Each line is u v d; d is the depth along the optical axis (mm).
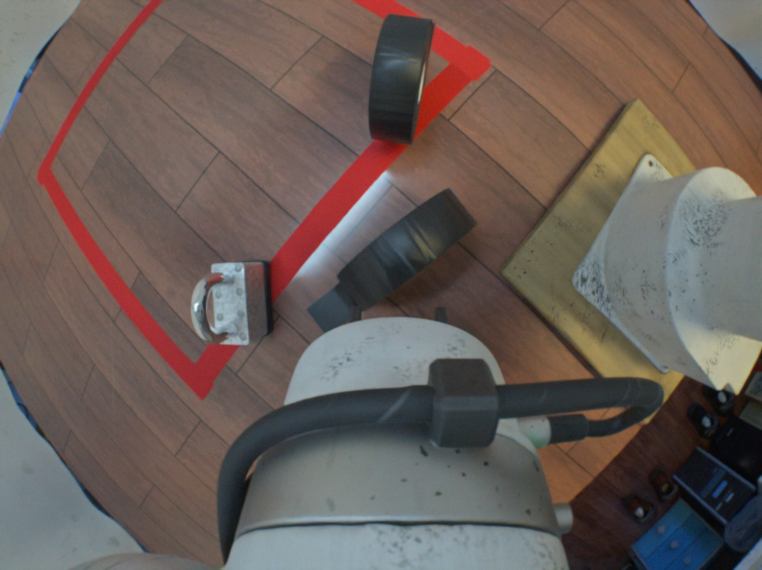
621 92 220
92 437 285
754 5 122
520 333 243
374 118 180
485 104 231
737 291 109
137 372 270
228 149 248
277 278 252
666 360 194
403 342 100
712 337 144
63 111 258
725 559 576
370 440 58
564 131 228
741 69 198
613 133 210
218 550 283
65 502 262
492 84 229
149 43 245
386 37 153
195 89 246
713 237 126
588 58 220
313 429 59
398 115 175
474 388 56
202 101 246
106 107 253
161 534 289
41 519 213
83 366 277
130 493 287
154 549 294
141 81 249
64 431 290
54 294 274
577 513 1014
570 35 219
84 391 280
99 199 261
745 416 884
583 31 217
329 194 245
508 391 56
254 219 250
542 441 94
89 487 295
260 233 251
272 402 261
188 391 267
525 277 224
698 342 146
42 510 223
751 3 124
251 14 237
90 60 251
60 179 264
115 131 254
